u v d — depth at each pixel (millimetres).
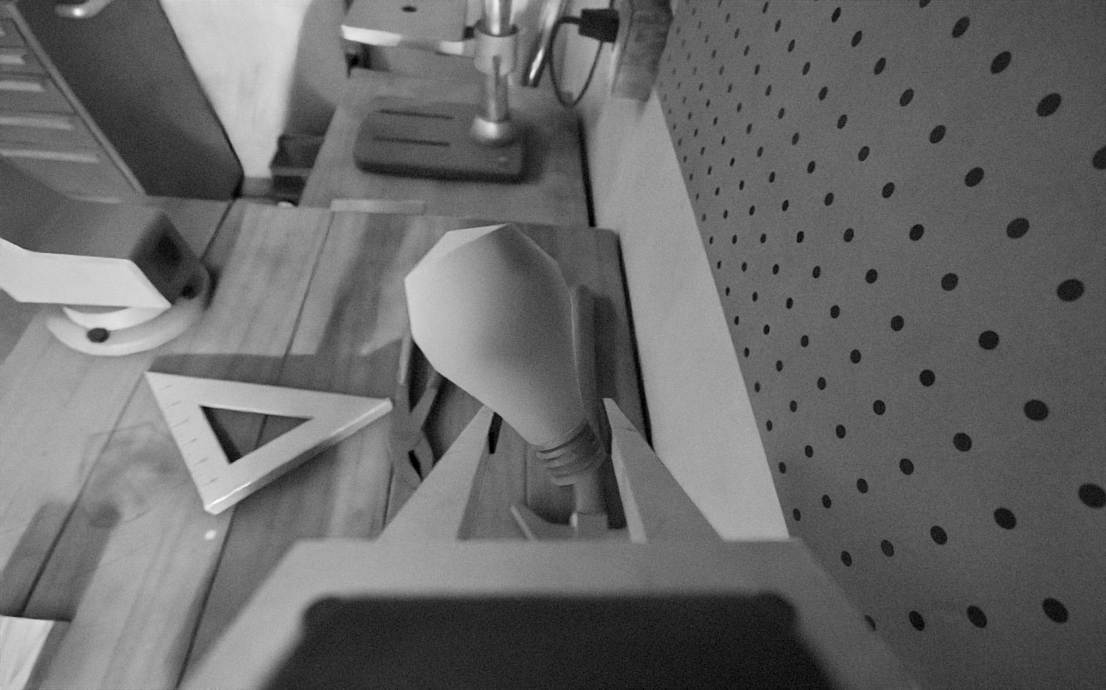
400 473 453
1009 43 149
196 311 524
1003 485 146
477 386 164
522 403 167
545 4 1276
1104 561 121
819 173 236
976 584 153
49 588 376
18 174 424
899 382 184
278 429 472
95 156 1152
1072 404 129
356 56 1387
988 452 150
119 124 1176
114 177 1226
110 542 399
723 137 340
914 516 176
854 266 210
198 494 429
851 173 214
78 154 1145
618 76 571
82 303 471
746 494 335
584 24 537
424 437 476
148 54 1262
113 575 387
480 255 151
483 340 150
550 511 465
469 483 134
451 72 1503
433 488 131
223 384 483
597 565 72
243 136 1655
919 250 178
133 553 397
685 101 413
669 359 493
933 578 167
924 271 176
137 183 1246
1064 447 131
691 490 426
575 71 1220
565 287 172
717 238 344
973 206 158
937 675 164
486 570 71
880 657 57
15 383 462
